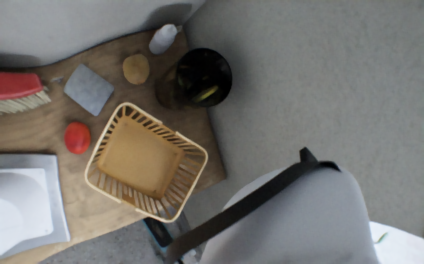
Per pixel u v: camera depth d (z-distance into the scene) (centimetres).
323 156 22.9
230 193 49.4
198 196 75.2
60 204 26.4
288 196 6.2
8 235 18.2
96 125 32.0
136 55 31.5
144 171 36.9
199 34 35.6
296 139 25.8
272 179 7.0
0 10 15.2
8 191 18.7
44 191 24.3
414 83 10.8
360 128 17.4
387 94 13.3
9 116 22.8
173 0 25.8
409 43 10.3
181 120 40.5
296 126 25.0
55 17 16.4
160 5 26.0
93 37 25.7
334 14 14.4
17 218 18.4
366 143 17.2
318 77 19.7
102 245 98.2
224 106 37.6
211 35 32.7
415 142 12.0
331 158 21.9
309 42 18.7
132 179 35.7
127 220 35.7
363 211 5.1
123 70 31.6
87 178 25.0
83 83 29.1
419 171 12.2
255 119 31.5
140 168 36.5
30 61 22.4
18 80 19.5
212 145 44.3
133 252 109.6
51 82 25.6
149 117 29.6
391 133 14.1
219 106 39.1
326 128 21.2
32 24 16.7
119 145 34.2
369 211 18.4
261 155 33.5
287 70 22.9
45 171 24.8
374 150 16.5
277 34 21.8
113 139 33.5
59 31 18.6
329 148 21.7
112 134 33.0
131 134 35.3
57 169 26.9
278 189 5.9
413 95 11.2
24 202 19.3
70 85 27.6
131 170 35.6
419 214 13.1
